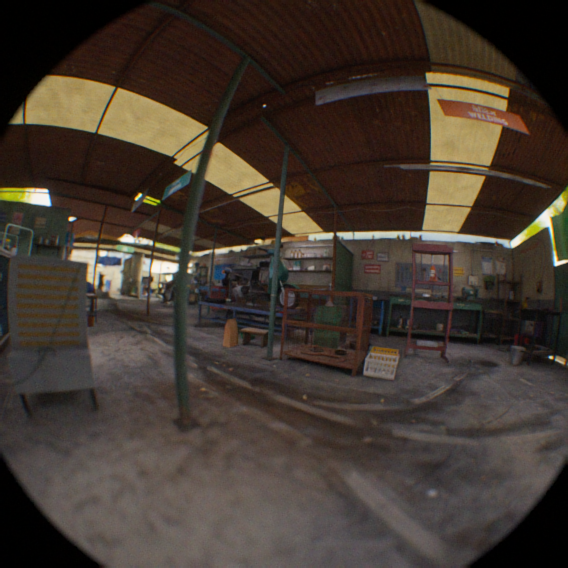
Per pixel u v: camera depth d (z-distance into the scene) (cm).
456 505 23.6
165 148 205.0
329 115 157.2
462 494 27.0
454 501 25.9
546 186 69.0
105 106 84.7
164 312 474.9
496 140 87.5
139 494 31.0
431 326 379.4
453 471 41.4
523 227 196.0
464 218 280.3
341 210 392.5
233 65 90.6
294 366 192.2
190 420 81.5
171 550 14.8
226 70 95.3
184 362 80.7
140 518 21.6
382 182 267.4
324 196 348.1
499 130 72.0
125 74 56.2
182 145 207.3
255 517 35.8
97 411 63.0
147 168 248.2
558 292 102.1
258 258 634.2
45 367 41.6
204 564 13.7
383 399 121.8
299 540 27.2
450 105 70.5
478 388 109.2
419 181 234.0
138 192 328.1
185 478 46.8
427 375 158.9
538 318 133.5
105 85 56.2
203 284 839.0
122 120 120.2
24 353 33.1
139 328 262.5
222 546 22.0
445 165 163.8
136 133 153.6
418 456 58.9
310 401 122.7
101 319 266.9
